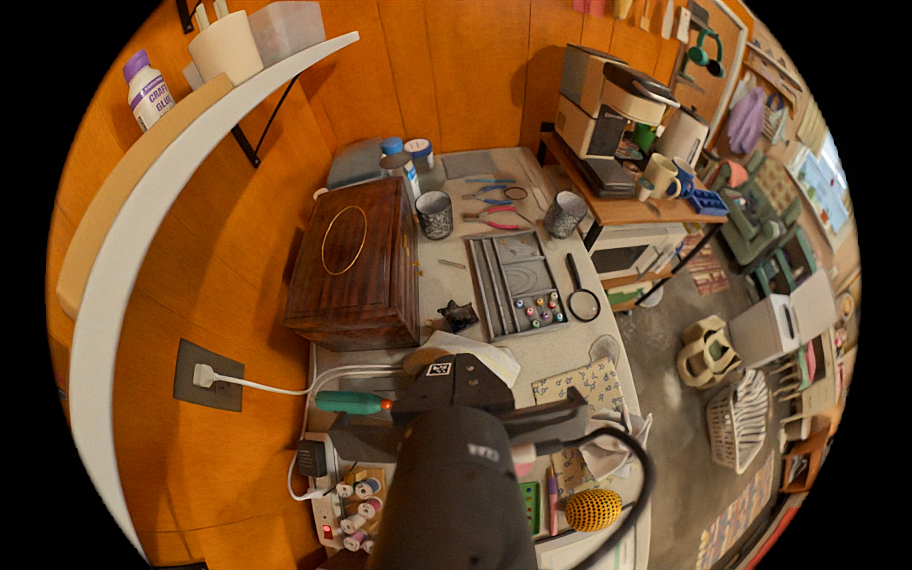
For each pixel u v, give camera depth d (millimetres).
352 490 266
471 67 461
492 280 455
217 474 145
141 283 109
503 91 526
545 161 751
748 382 606
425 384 164
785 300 554
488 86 512
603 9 244
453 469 72
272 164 356
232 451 187
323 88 440
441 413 106
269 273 353
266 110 307
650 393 939
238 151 258
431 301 455
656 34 266
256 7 141
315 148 528
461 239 517
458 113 581
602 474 254
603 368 368
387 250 322
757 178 823
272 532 173
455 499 59
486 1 296
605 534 221
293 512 238
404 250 364
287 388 349
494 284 450
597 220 459
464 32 372
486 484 66
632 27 279
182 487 85
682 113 371
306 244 343
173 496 65
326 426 357
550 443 101
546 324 413
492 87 515
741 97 603
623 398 339
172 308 153
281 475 257
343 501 292
